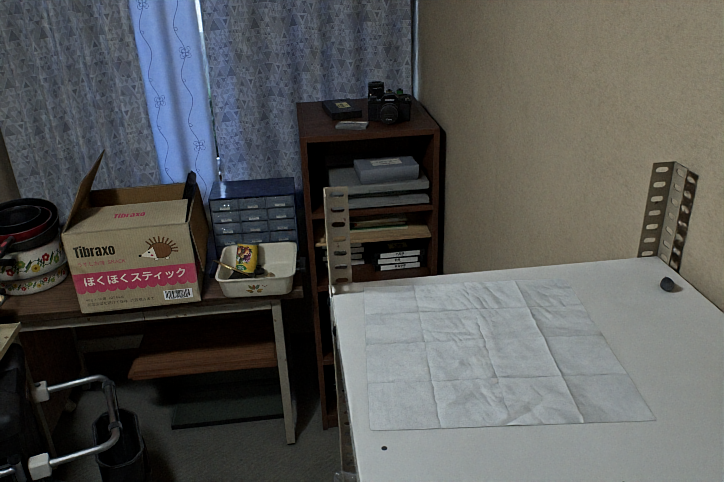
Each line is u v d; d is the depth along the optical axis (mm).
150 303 2143
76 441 2604
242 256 2273
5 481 1758
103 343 2801
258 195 2355
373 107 2191
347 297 824
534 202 1400
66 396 2640
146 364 2497
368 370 686
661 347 705
